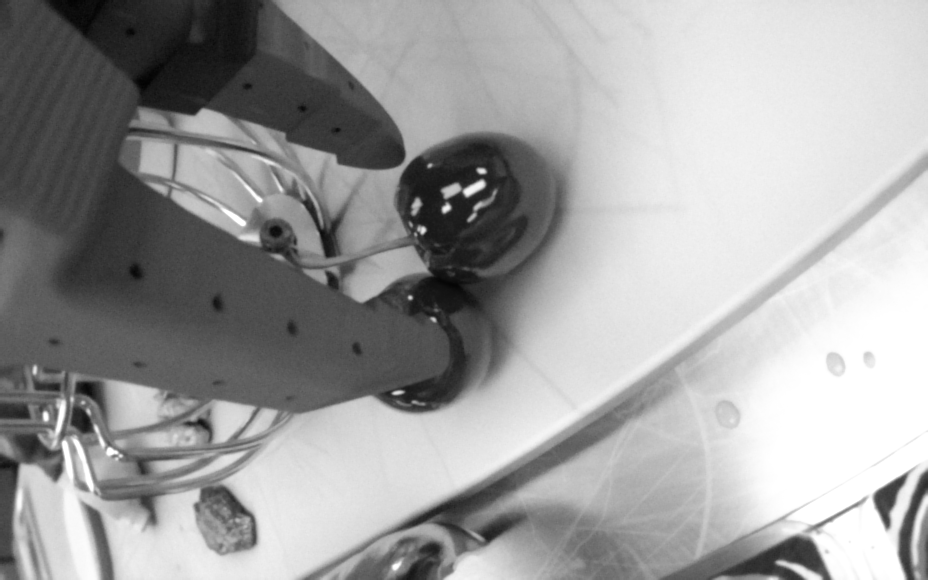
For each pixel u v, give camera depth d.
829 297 0.092
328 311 0.076
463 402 0.127
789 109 0.083
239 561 0.197
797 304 0.096
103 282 0.052
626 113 0.103
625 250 0.103
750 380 0.101
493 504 0.140
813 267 0.094
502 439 0.120
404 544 0.118
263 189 0.182
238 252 0.068
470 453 0.126
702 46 0.093
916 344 0.081
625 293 0.103
